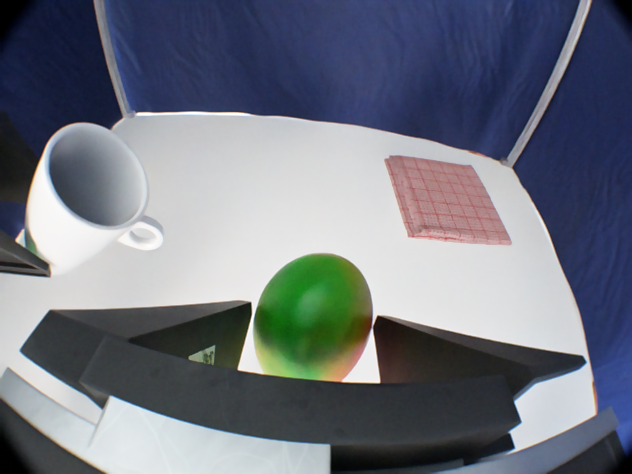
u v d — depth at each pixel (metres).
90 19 0.342
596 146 0.319
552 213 0.457
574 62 0.330
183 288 0.324
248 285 0.339
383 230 0.420
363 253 0.388
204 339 0.060
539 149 0.497
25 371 0.192
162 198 0.421
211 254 0.362
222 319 0.075
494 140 0.584
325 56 0.492
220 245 0.373
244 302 0.111
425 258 0.393
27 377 0.189
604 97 0.274
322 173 0.494
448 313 0.337
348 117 0.612
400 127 0.610
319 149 0.545
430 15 0.387
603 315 0.280
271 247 0.380
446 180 0.507
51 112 0.347
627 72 0.199
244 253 0.369
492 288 0.367
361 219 0.430
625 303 0.236
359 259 0.381
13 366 0.187
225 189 0.446
